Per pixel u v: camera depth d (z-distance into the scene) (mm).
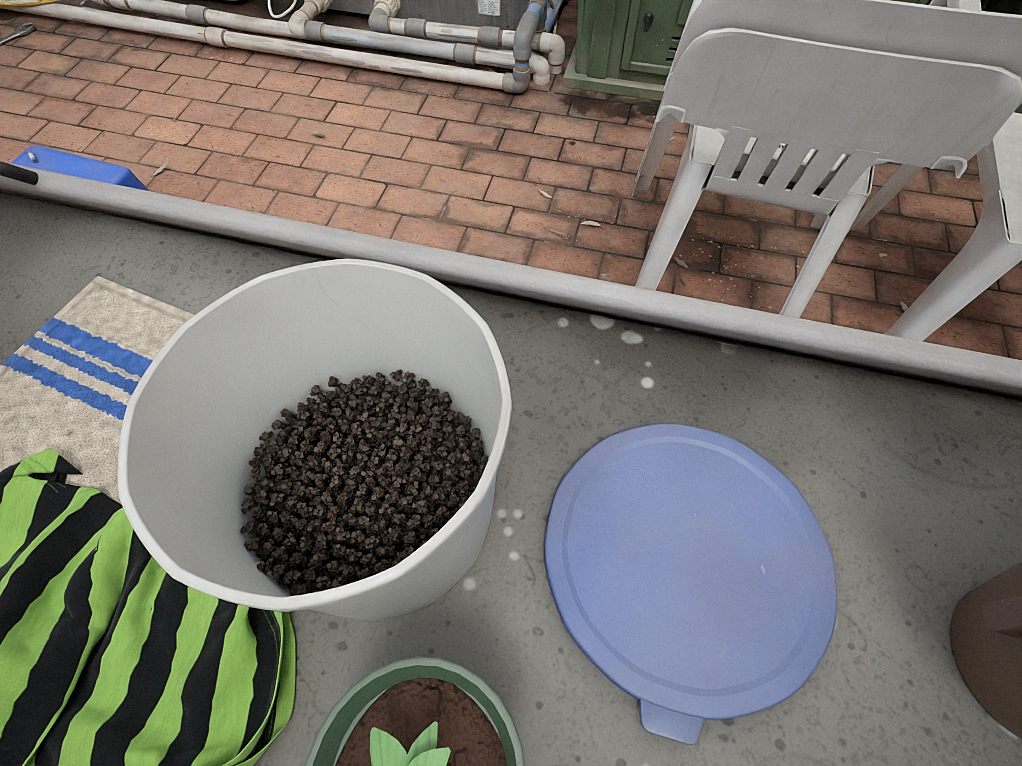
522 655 365
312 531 383
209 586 231
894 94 802
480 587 386
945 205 1680
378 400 402
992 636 323
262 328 337
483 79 1965
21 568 364
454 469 372
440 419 384
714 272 1567
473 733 274
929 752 336
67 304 513
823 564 378
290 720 349
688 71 878
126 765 324
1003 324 1462
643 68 1901
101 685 354
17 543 400
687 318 425
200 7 2177
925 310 1226
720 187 1102
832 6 731
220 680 347
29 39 2207
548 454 436
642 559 383
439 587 345
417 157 1830
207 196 1753
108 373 474
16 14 2301
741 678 346
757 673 348
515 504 416
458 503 387
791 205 1087
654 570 379
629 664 350
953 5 1006
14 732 331
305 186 1768
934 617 373
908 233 1625
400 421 392
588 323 499
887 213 1671
